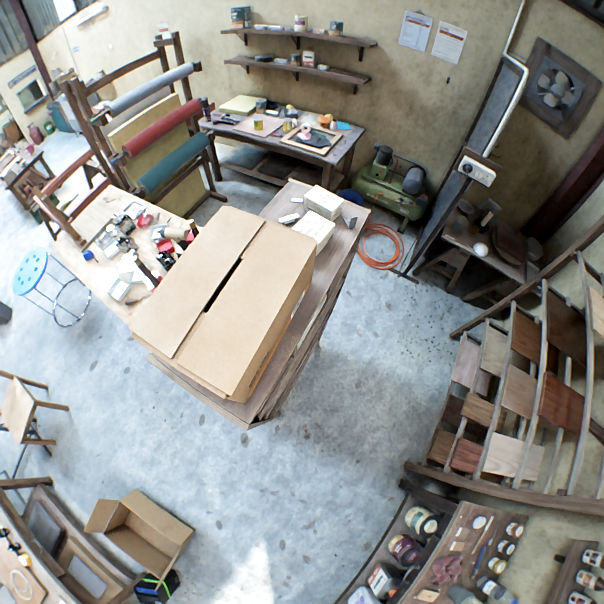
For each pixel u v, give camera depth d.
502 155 1.561
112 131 1.363
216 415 1.680
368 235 2.435
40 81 2.965
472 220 1.769
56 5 1.407
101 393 1.675
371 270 2.265
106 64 2.480
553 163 1.285
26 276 1.419
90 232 1.341
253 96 2.323
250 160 2.602
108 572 0.812
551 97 0.926
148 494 1.355
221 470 1.499
